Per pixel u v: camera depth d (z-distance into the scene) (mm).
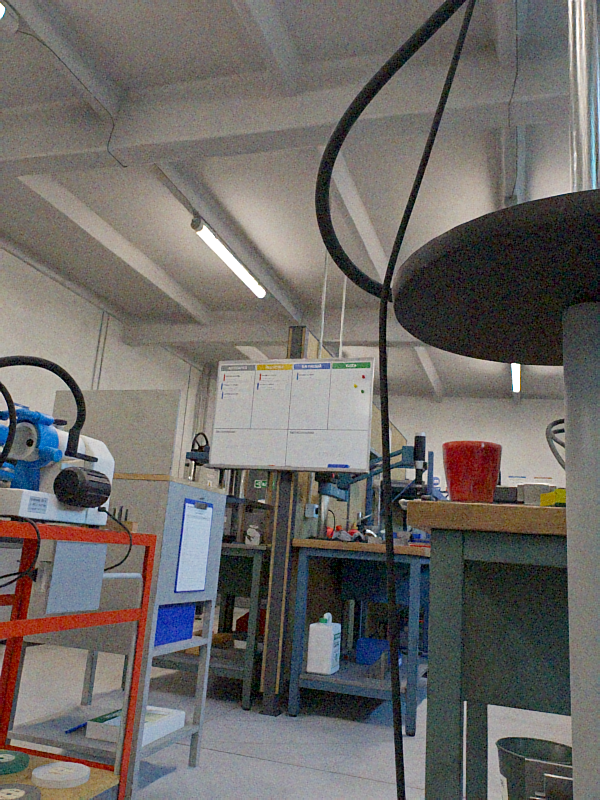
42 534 1548
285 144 3165
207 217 4365
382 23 2776
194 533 2355
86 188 4397
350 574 4064
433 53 2878
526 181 3787
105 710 2516
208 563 2471
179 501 2263
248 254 5001
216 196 4317
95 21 2937
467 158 3630
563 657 1164
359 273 679
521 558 878
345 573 4075
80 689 3454
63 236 5175
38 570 1628
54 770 1805
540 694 1161
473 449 954
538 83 2693
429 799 844
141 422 2291
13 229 5147
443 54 2862
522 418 8297
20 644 2088
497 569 1232
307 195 4184
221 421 3638
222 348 7757
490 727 3307
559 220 368
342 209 4028
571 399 467
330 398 3468
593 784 404
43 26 2875
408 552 3183
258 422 3566
